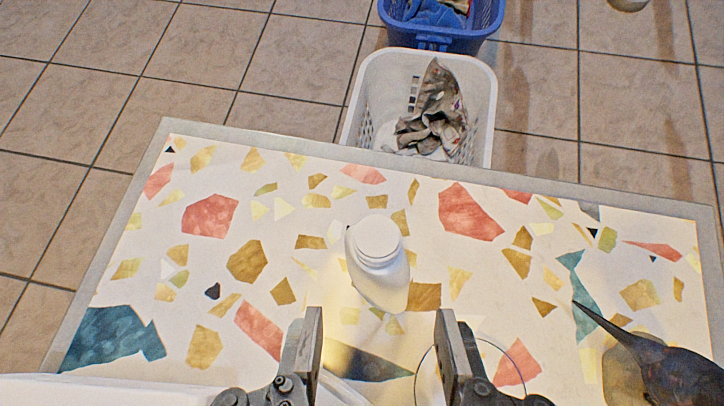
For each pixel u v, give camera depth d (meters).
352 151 0.355
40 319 1.111
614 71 1.358
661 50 1.385
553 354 0.276
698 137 1.241
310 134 1.316
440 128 1.219
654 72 1.349
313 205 0.332
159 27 1.553
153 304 0.305
